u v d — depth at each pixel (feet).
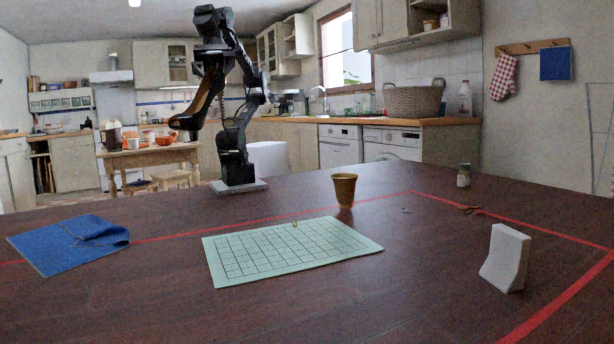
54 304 1.356
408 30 7.024
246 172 3.557
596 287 1.272
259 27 15.676
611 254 1.545
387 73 9.349
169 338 1.174
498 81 6.151
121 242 2.138
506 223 2.179
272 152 9.346
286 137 11.754
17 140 8.441
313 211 2.704
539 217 2.236
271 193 3.357
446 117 6.718
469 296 1.362
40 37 12.186
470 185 3.293
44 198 12.900
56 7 9.299
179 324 1.264
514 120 6.152
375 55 9.735
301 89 13.543
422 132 6.064
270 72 14.613
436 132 6.243
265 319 1.299
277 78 14.812
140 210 2.918
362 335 1.174
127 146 7.863
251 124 15.193
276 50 13.693
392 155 6.969
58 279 1.600
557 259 1.588
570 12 4.741
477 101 6.850
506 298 1.310
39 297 1.404
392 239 2.053
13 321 1.189
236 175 3.513
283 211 2.742
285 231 2.262
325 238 2.108
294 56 13.333
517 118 6.086
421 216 2.448
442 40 7.267
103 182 13.877
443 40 7.265
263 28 15.928
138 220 2.627
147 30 14.149
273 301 1.430
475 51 6.670
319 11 12.210
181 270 1.741
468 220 2.296
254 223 2.474
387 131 7.089
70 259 1.852
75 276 1.645
